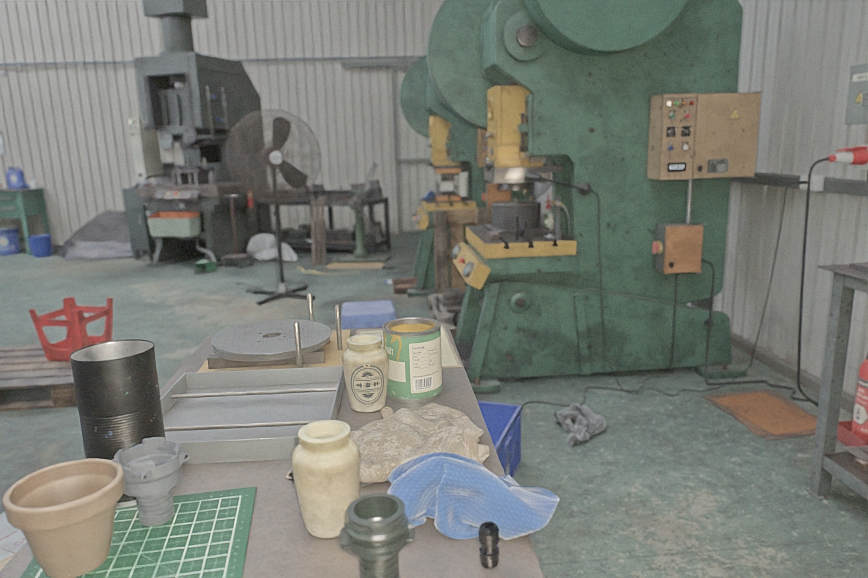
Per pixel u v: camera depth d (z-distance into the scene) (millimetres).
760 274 3818
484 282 3429
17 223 8877
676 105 3121
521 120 3262
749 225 3909
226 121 7285
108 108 8657
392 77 8832
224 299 5674
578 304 3405
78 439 2991
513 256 3250
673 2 2973
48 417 3250
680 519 2236
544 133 3261
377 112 8978
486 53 3419
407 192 9235
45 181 8806
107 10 8407
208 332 4670
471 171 5828
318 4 8604
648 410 3131
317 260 7160
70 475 751
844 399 3071
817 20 3227
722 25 3221
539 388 3446
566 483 2490
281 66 8733
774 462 2604
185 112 7152
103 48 8507
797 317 3517
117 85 8617
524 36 3106
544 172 3361
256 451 952
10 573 714
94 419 812
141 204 7555
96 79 8568
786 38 3472
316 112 8905
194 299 5706
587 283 3459
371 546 636
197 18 7154
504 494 737
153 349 855
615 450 2741
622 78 3235
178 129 7133
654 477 2515
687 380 3499
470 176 5837
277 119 5168
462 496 764
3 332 4823
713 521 2219
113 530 785
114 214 8743
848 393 3116
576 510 2307
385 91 8926
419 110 5752
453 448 902
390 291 5800
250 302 5537
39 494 727
